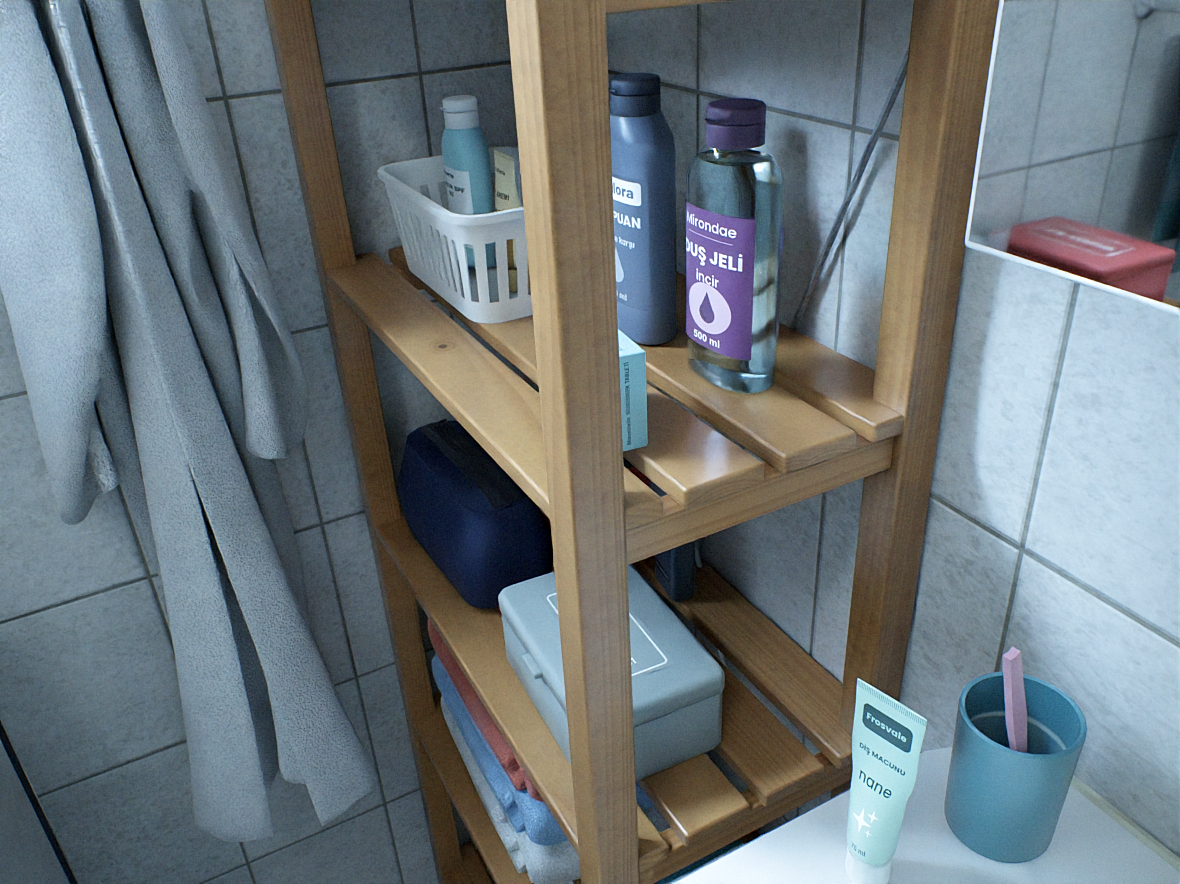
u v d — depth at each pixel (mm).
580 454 547
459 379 759
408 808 1467
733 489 622
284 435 982
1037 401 620
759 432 662
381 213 1066
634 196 738
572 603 607
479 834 1156
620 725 663
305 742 1093
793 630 958
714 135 640
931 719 804
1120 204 363
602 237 495
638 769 800
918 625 786
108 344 895
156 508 952
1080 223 380
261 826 1129
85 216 787
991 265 622
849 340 764
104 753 1180
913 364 654
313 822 1388
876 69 662
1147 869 616
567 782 813
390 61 1004
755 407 695
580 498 561
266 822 1129
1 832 957
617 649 630
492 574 983
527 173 488
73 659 1110
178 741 1223
